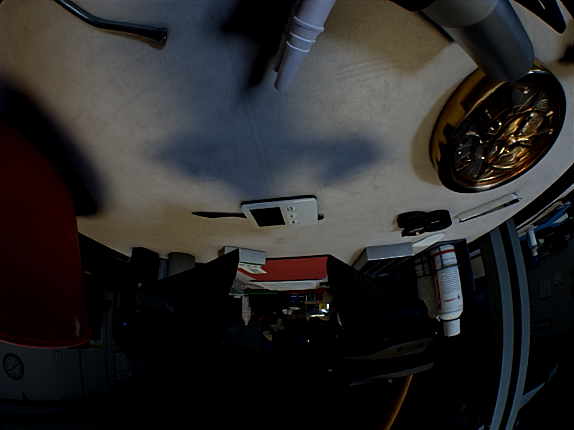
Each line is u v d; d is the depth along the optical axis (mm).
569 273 752
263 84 100
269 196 208
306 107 115
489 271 332
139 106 102
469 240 391
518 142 93
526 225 328
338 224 274
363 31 70
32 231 72
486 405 189
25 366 588
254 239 323
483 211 220
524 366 174
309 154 153
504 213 251
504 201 194
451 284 350
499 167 126
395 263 438
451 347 3217
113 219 255
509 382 174
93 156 134
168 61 81
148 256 386
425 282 443
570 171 129
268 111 117
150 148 138
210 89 100
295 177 179
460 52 64
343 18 65
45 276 76
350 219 260
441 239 362
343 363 78
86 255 2056
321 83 99
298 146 145
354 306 109
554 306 911
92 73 72
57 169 116
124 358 2347
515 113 73
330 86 101
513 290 290
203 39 73
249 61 87
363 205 226
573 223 615
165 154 146
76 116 94
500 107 75
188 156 150
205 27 68
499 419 129
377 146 142
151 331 82
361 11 61
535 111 61
